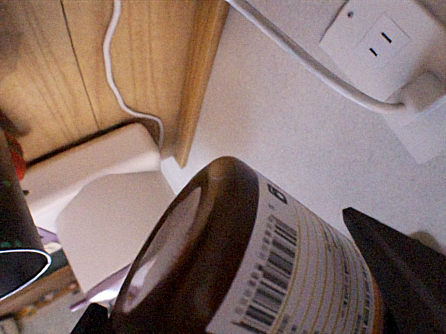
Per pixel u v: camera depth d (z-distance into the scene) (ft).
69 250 1.092
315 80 0.712
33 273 0.416
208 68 1.074
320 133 0.782
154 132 1.546
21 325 4.766
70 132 1.115
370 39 0.510
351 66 0.578
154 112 1.364
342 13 0.534
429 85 0.412
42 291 4.393
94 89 0.985
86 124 1.134
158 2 0.808
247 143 1.155
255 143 1.102
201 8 0.881
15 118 0.862
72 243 1.071
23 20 0.600
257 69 0.892
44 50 0.718
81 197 1.083
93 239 1.037
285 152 0.961
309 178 0.912
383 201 0.690
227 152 1.359
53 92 0.875
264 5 0.736
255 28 0.811
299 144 0.880
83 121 1.106
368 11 0.486
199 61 1.056
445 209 0.544
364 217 0.197
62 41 0.731
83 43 0.782
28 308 4.724
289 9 0.672
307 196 0.964
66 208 1.087
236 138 1.218
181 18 0.922
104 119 1.179
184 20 0.939
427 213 0.588
